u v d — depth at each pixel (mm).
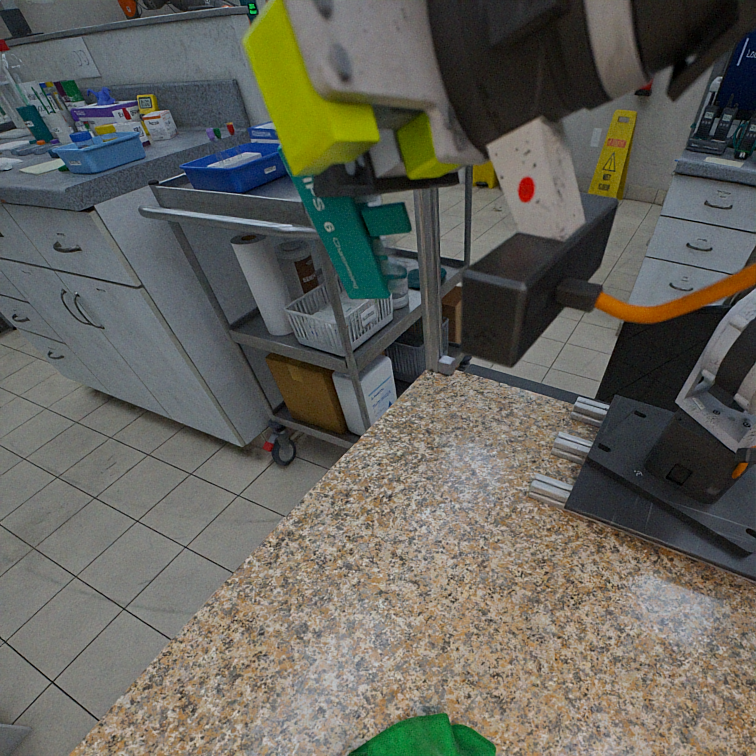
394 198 3414
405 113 109
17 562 1296
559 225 131
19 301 1281
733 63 1245
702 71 87
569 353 1935
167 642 1129
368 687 278
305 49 78
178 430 1657
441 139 114
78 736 987
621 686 275
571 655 288
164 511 1406
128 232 847
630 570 327
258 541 1324
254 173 764
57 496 1460
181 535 1344
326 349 999
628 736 257
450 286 1232
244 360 1150
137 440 1628
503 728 262
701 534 315
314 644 296
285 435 1427
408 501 372
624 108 2908
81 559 1296
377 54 89
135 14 2233
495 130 117
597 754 252
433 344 455
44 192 746
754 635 294
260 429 1458
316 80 82
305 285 1048
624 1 79
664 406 1278
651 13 80
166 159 847
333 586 323
